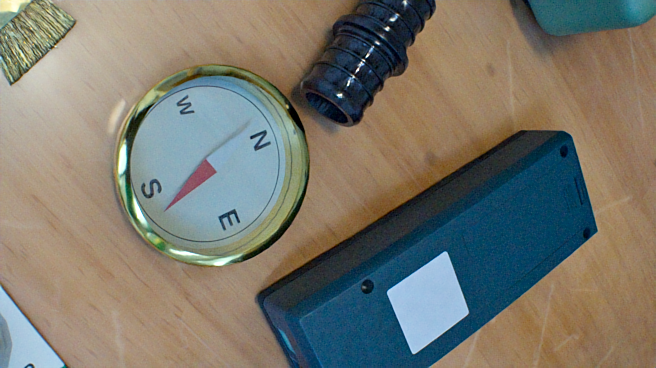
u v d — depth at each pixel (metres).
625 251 0.234
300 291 0.156
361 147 0.178
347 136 0.176
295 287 0.160
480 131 0.197
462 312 0.168
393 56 0.158
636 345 0.244
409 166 0.186
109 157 0.148
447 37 0.189
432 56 0.187
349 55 0.155
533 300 0.213
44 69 0.140
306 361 0.153
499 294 0.174
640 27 0.230
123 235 0.151
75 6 0.141
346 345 0.153
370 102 0.160
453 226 0.165
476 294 0.170
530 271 0.179
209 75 0.144
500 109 0.200
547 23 0.189
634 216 0.235
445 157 0.191
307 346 0.149
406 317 0.160
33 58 0.136
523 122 0.204
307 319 0.147
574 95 0.215
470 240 0.168
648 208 0.239
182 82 0.141
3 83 0.135
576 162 0.185
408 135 0.185
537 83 0.206
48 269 0.143
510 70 0.200
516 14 0.200
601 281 0.229
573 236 0.187
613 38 0.223
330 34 0.171
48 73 0.140
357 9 0.164
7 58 0.133
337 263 0.163
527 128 0.205
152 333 0.156
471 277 0.169
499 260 0.173
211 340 0.163
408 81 0.183
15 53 0.134
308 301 0.150
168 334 0.158
